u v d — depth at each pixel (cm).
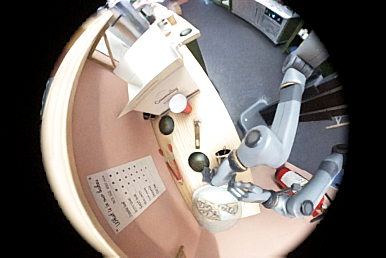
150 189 30.5
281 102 17.2
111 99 29.1
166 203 33.6
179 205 39.7
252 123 86.8
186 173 43.4
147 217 22.0
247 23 90.6
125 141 30.6
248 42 98.5
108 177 18.3
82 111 16.1
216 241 28.6
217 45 117.9
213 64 122.7
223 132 37.1
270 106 59.2
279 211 12.8
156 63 28.4
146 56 23.6
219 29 113.2
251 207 31.7
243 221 35.6
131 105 21.9
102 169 17.9
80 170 11.6
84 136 15.6
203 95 39.7
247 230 28.1
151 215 23.8
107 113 26.0
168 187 40.7
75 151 11.9
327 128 55.6
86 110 17.6
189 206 43.6
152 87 22.3
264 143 11.8
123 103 35.5
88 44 5.4
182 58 42.4
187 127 42.6
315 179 10.0
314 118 22.8
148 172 34.3
